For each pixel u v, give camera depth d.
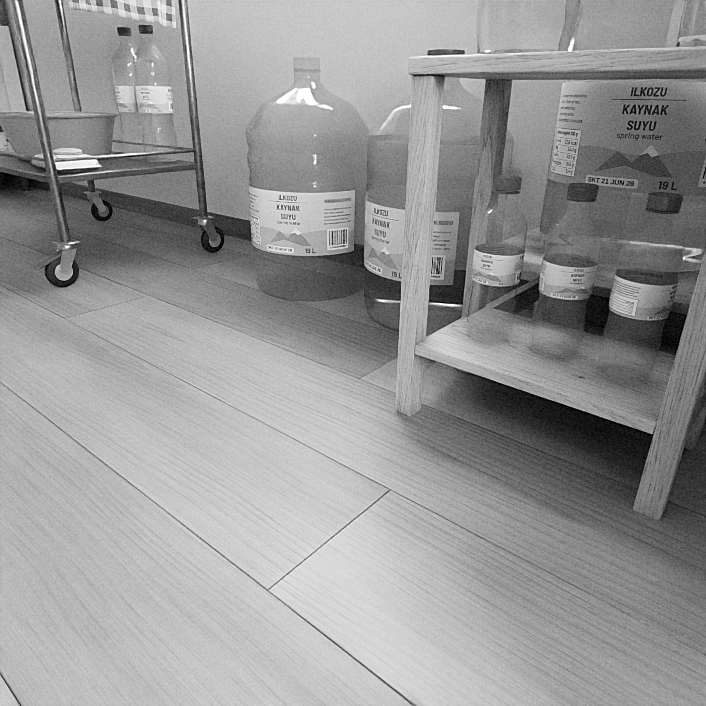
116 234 1.805
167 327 1.094
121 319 1.129
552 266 0.670
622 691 0.433
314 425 0.776
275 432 0.759
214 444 0.731
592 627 0.485
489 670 0.448
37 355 0.970
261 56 1.489
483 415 0.807
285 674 0.442
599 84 0.715
